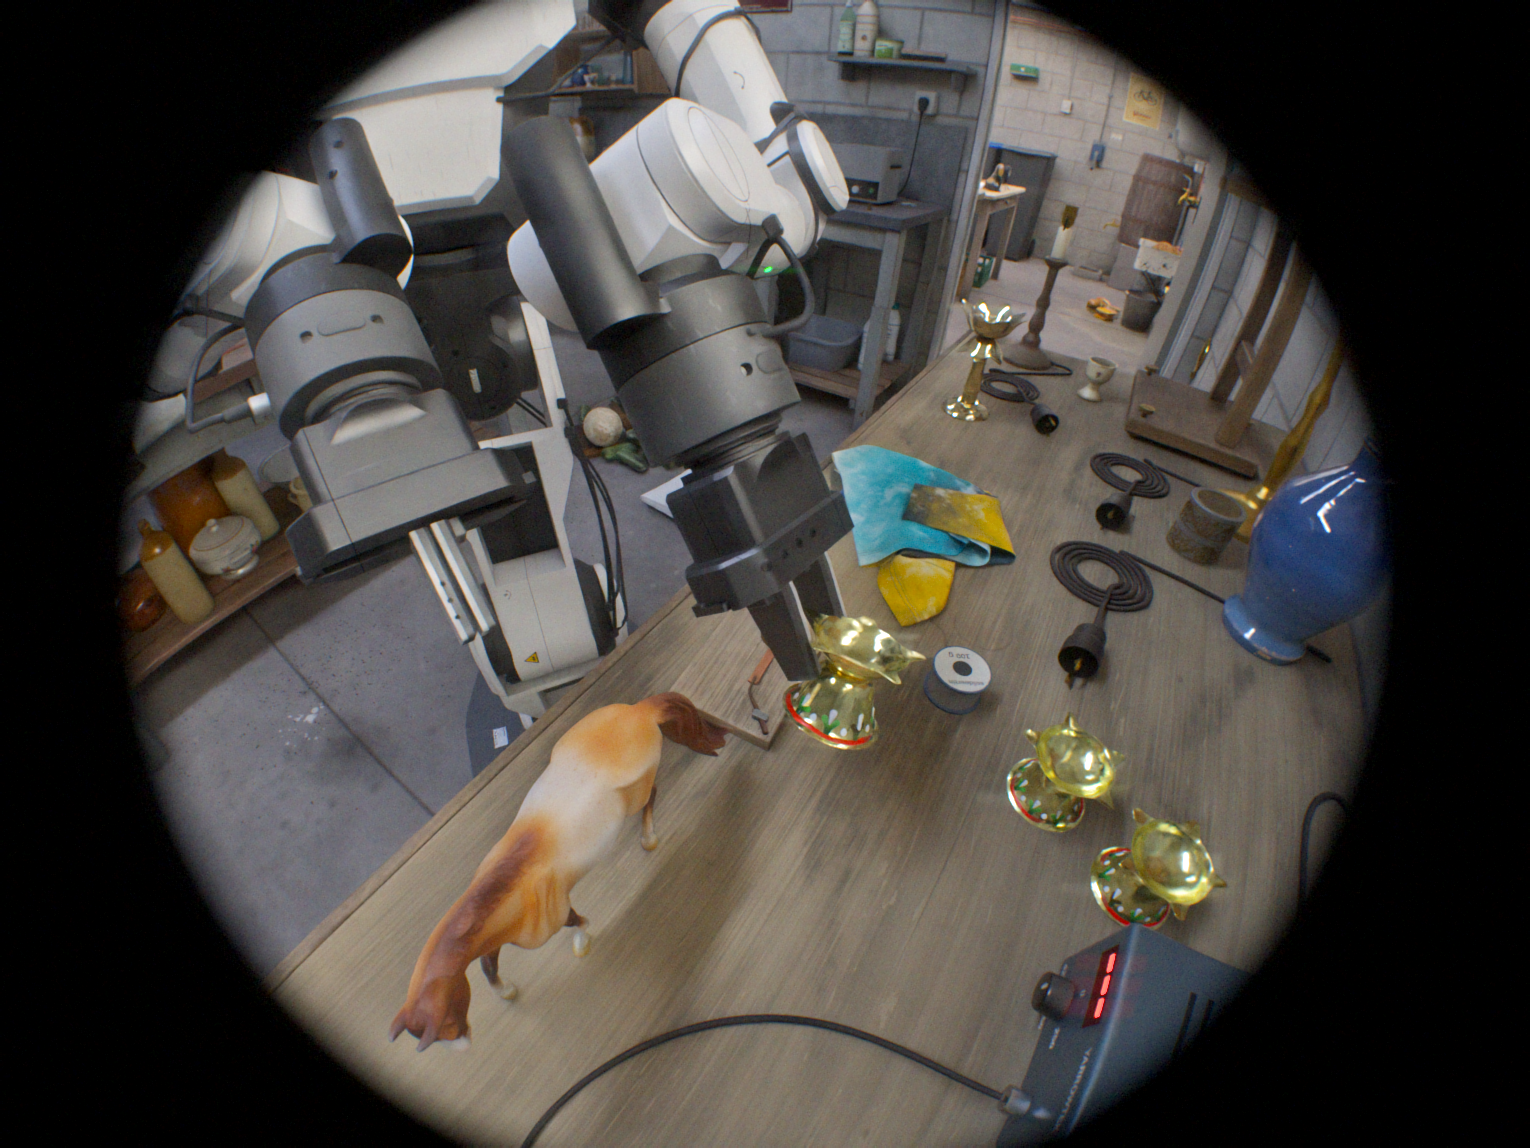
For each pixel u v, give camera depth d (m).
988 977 0.304
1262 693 0.462
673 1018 0.286
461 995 0.184
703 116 0.239
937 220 2.188
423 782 1.185
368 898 0.319
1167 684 0.469
